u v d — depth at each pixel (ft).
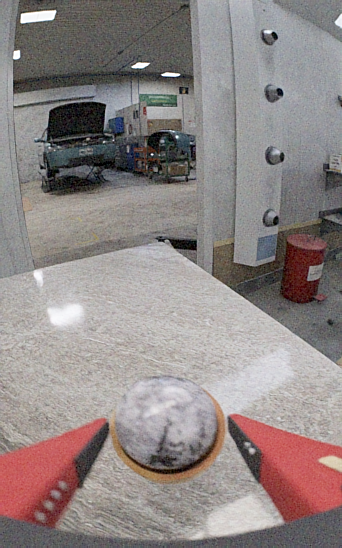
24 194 23.257
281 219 6.776
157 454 0.375
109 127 34.037
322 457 0.219
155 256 2.282
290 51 5.028
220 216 5.824
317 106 6.055
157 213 14.044
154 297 1.732
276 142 5.196
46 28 13.976
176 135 20.281
